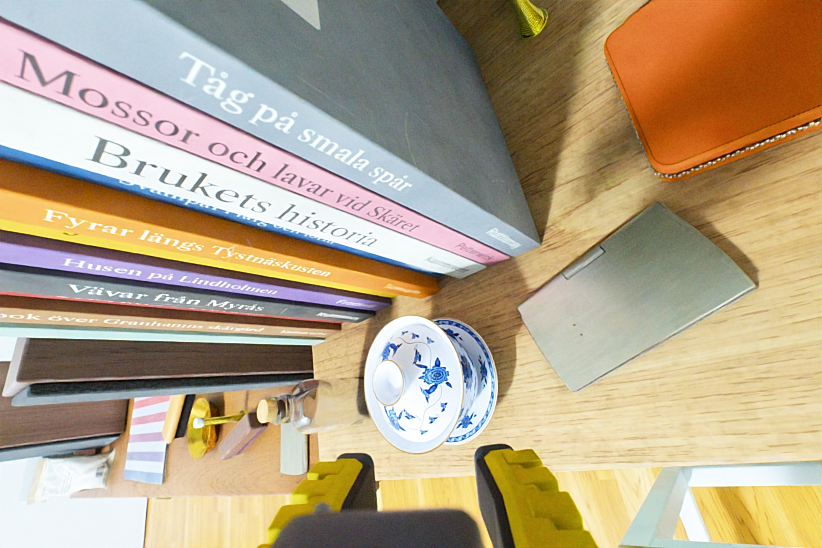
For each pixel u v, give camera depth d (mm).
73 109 97
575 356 207
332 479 110
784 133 165
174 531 2052
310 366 457
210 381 371
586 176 230
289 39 111
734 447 163
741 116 166
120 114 99
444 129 184
